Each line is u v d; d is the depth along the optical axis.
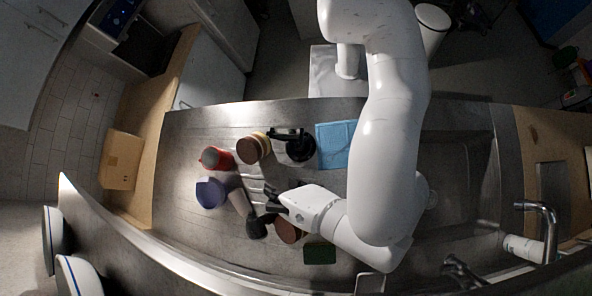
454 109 0.468
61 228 0.135
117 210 0.699
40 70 0.263
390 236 0.138
